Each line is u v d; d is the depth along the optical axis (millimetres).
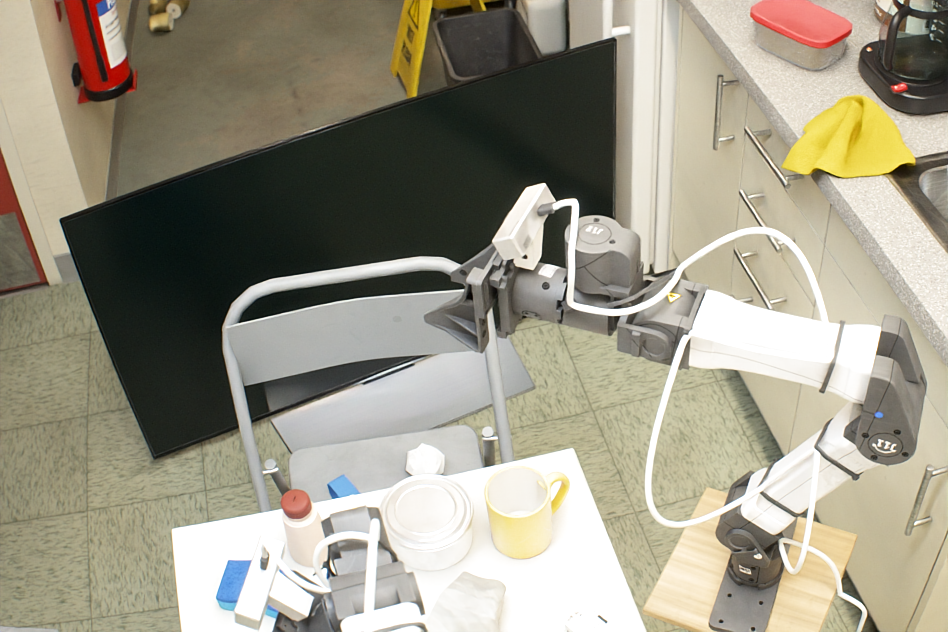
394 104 2203
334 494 1811
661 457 2464
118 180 3230
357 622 828
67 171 2665
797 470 1188
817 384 1095
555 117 2444
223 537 1394
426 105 2244
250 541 1392
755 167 2141
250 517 1423
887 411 1060
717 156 2334
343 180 2236
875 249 1631
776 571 1329
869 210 1678
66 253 2809
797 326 1094
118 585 2121
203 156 3325
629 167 2673
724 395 2608
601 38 2692
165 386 2267
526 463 1517
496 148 2405
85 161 2809
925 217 1660
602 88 2468
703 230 2515
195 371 2291
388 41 3852
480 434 2507
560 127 2468
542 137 2456
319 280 1686
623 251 1080
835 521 2067
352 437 2475
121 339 2138
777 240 2104
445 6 3846
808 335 1084
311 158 2164
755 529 1256
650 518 2333
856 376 1062
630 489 2394
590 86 2446
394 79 3657
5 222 2683
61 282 2858
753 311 1113
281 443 2463
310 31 3919
